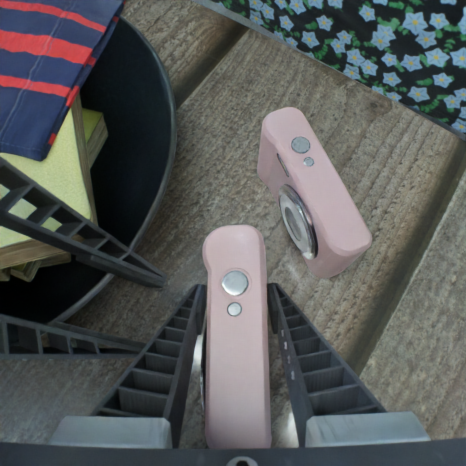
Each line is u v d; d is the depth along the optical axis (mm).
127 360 247
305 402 99
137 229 220
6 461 68
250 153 293
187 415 236
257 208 279
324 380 114
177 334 143
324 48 307
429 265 263
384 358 244
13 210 167
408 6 235
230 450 71
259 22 333
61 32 193
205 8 343
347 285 260
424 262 264
